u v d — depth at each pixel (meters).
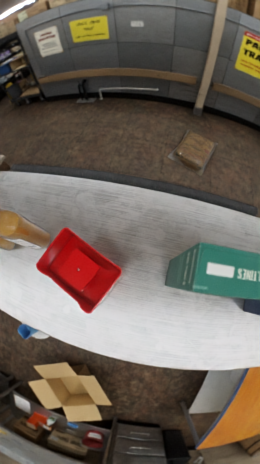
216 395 0.992
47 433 0.797
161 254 0.391
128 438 0.777
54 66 1.753
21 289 0.379
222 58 1.207
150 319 0.351
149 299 0.364
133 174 1.923
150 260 0.389
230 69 1.325
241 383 0.612
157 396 1.220
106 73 1.896
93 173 1.059
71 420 0.868
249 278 0.173
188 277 0.202
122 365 1.358
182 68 1.602
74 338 0.343
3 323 1.489
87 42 1.335
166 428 1.031
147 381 1.289
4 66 1.524
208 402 0.972
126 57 1.595
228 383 1.024
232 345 0.316
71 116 2.332
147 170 1.932
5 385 1.122
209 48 1.082
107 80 2.066
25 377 1.284
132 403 1.201
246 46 0.835
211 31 0.845
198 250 0.189
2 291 0.378
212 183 1.855
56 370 1.095
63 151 2.096
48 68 1.780
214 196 0.979
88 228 0.417
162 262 0.386
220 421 0.509
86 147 2.087
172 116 2.217
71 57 1.603
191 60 1.423
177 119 2.193
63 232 0.285
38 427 0.767
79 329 0.349
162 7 0.654
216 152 1.991
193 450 0.719
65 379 1.298
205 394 1.013
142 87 2.117
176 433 0.929
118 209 0.427
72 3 0.556
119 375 1.323
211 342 0.324
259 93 1.462
